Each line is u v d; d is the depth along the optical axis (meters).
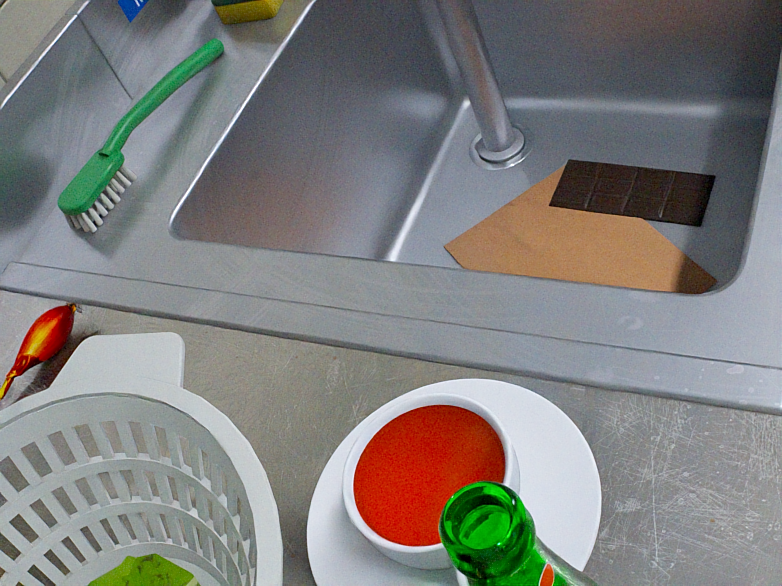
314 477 0.570
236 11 0.936
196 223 0.813
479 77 1.059
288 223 0.930
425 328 0.615
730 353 0.540
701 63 1.043
